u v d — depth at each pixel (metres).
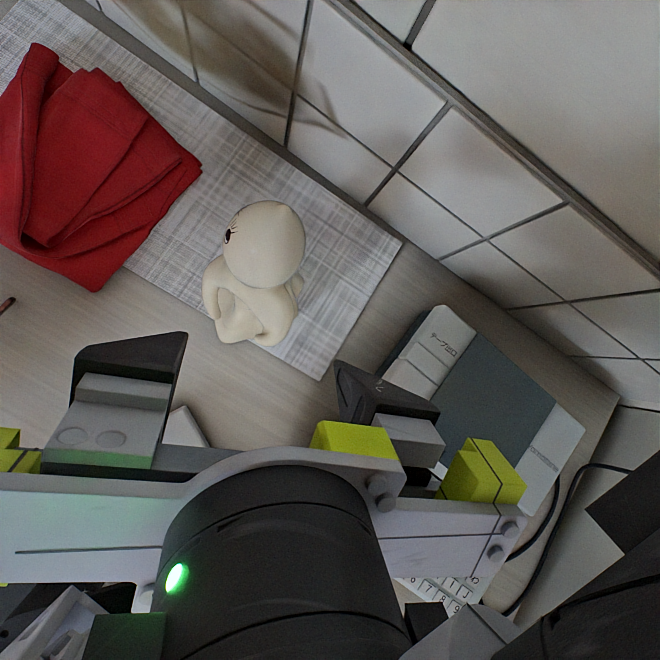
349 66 0.223
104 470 0.100
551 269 0.288
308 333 0.348
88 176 0.298
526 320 0.388
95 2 0.310
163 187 0.314
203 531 0.088
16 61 0.303
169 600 0.079
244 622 0.069
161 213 0.317
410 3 0.182
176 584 0.081
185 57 0.306
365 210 0.368
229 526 0.087
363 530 0.096
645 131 0.174
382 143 0.267
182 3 0.252
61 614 0.206
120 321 0.314
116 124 0.305
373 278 0.364
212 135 0.336
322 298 0.352
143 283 0.320
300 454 0.104
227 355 0.333
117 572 0.103
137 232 0.307
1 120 0.288
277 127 0.325
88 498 0.092
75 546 0.096
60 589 0.243
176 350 0.145
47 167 0.290
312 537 0.085
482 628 0.057
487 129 0.213
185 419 0.309
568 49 0.162
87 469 0.099
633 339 0.311
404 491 0.145
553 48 0.165
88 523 0.095
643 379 0.362
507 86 0.192
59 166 0.293
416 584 0.309
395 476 0.113
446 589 0.316
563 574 0.416
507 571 0.386
